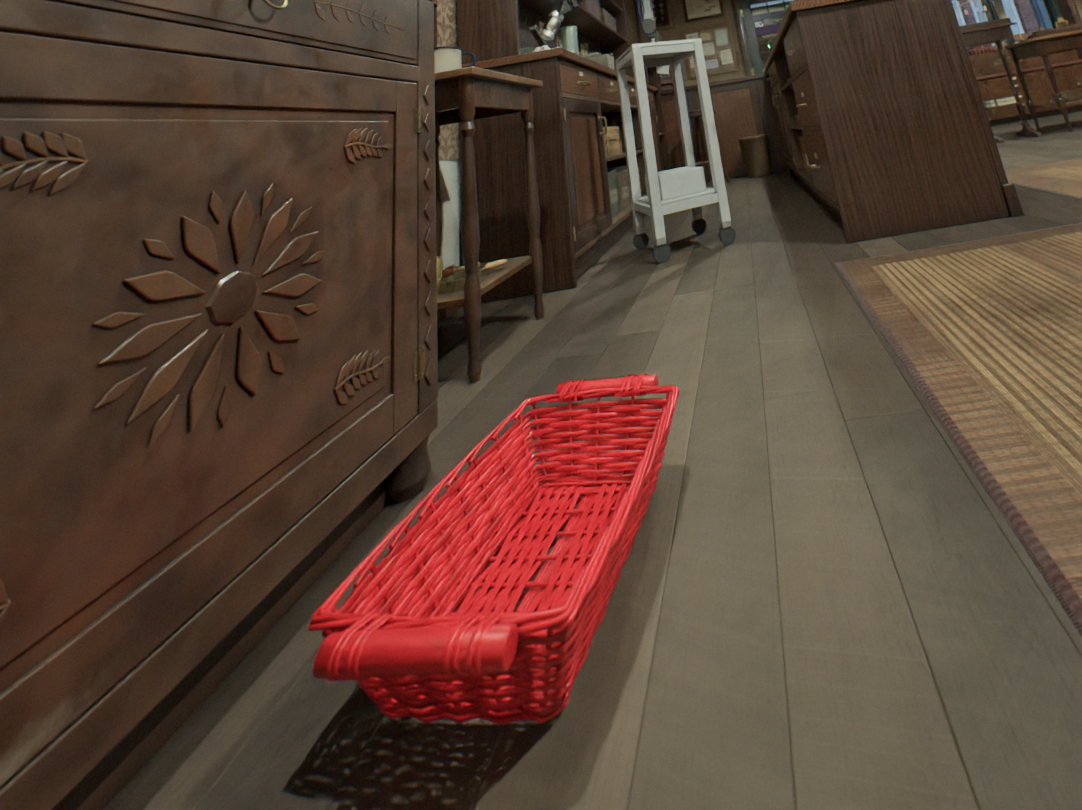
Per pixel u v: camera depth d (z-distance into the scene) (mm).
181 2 527
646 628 481
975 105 1799
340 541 650
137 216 461
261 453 531
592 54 2742
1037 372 778
